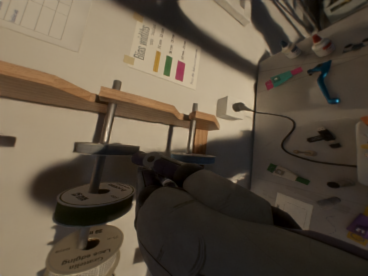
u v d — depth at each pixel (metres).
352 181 0.271
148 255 0.062
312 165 0.342
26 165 0.203
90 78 0.251
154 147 0.308
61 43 0.230
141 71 0.301
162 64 0.326
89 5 0.253
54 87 0.143
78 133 0.238
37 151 0.210
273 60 0.486
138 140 0.291
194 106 0.262
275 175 0.410
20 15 0.206
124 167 0.274
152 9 0.322
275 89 0.460
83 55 0.247
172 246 0.052
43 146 0.214
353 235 0.267
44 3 0.221
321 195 0.318
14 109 0.200
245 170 0.476
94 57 0.256
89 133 0.246
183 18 0.368
